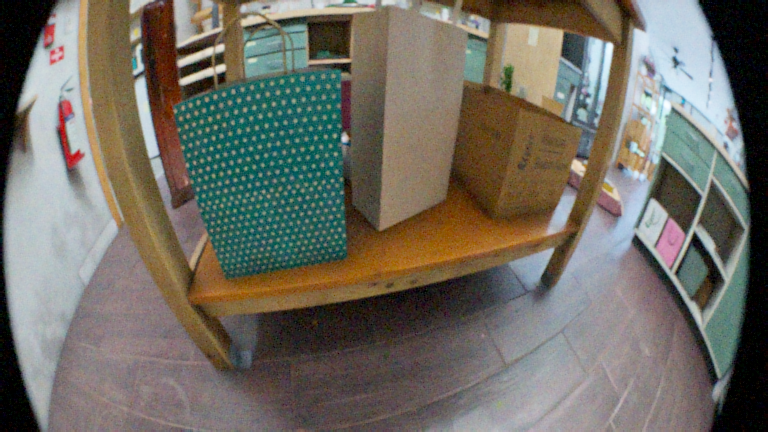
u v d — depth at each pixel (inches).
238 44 22.71
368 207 19.29
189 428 13.03
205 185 10.64
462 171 25.28
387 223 18.94
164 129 30.59
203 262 15.14
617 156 95.83
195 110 8.50
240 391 17.14
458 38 14.57
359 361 20.87
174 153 34.21
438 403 17.93
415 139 16.66
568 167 20.22
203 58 56.73
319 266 15.80
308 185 12.76
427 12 83.38
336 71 10.01
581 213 20.76
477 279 28.82
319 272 15.40
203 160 9.93
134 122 7.16
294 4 70.54
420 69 14.06
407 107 14.84
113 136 5.83
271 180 11.91
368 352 21.60
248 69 61.25
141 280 23.83
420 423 16.71
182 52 51.42
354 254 16.81
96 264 22.74
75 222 16.37
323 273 15.36
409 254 17.03
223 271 13.85
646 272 28.08
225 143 9.99
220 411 15.24
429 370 20.30
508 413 16.44
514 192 19.82
